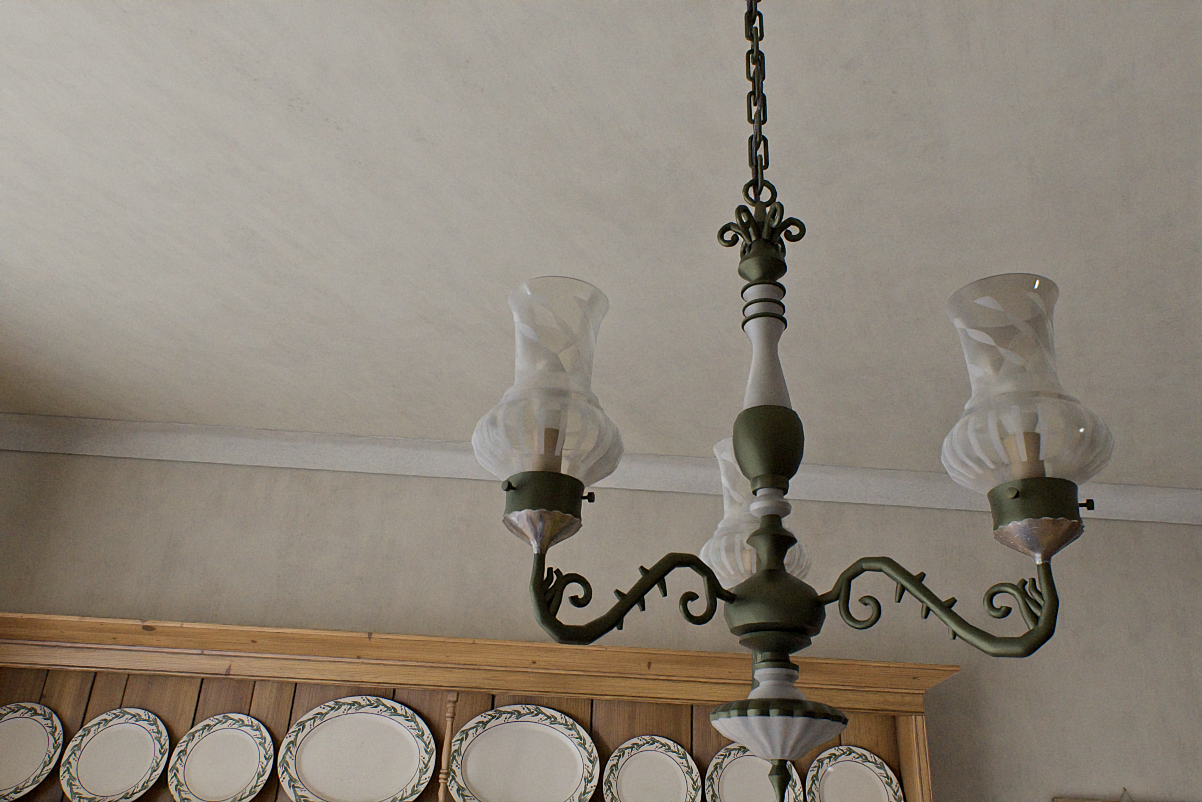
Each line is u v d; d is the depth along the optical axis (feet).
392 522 9.518
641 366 7.952
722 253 6.403
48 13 4.760
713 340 7.494
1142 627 9.526
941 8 4.490
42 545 9.205
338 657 8.231
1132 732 9.076
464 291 6.992
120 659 8.141
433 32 4.762
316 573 9.251
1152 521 10.011
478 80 5.048
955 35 4.633
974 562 9.712
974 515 9.934
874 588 9.530
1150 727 9.106
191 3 4.662
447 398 8.698
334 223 6.287
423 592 9.235
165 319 7.579
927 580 9.599
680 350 7.668
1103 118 5.099
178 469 9.618
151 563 9.194
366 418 9.196
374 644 8.144
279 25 4.765
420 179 5.827
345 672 8.208
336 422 9.318
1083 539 9.894
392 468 9.729
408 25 4.728
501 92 5.121
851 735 8.778
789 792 8.438
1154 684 9.287
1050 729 9.041
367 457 9.735
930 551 9.734
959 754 8.891
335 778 8.258
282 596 9.135
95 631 8.075
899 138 5.309
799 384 8.125
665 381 8.186
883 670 8.288
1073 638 9.435
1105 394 8.042
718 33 4.687
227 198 6.090
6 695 8.481
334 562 9.308
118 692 8.549
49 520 9.314
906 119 5.171
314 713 8.497
